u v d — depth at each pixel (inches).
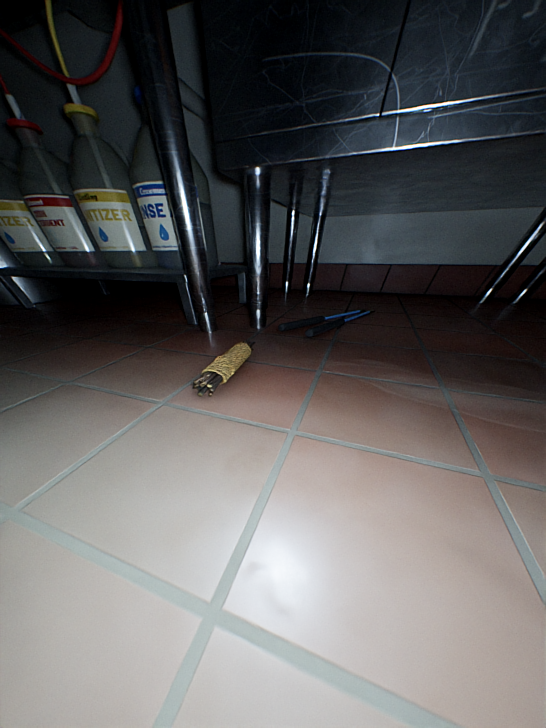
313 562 4.95
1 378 12.22
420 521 5.67
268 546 5.22
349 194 17.07
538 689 3.50
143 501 6.17
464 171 12.14
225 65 9.31
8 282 25.15
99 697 3.47
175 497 6.27
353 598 4.43
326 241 32.37
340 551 5.12
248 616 4.22
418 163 10.95
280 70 8.98
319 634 4.02
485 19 7.08
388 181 13.85
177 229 13.62
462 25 7.26
